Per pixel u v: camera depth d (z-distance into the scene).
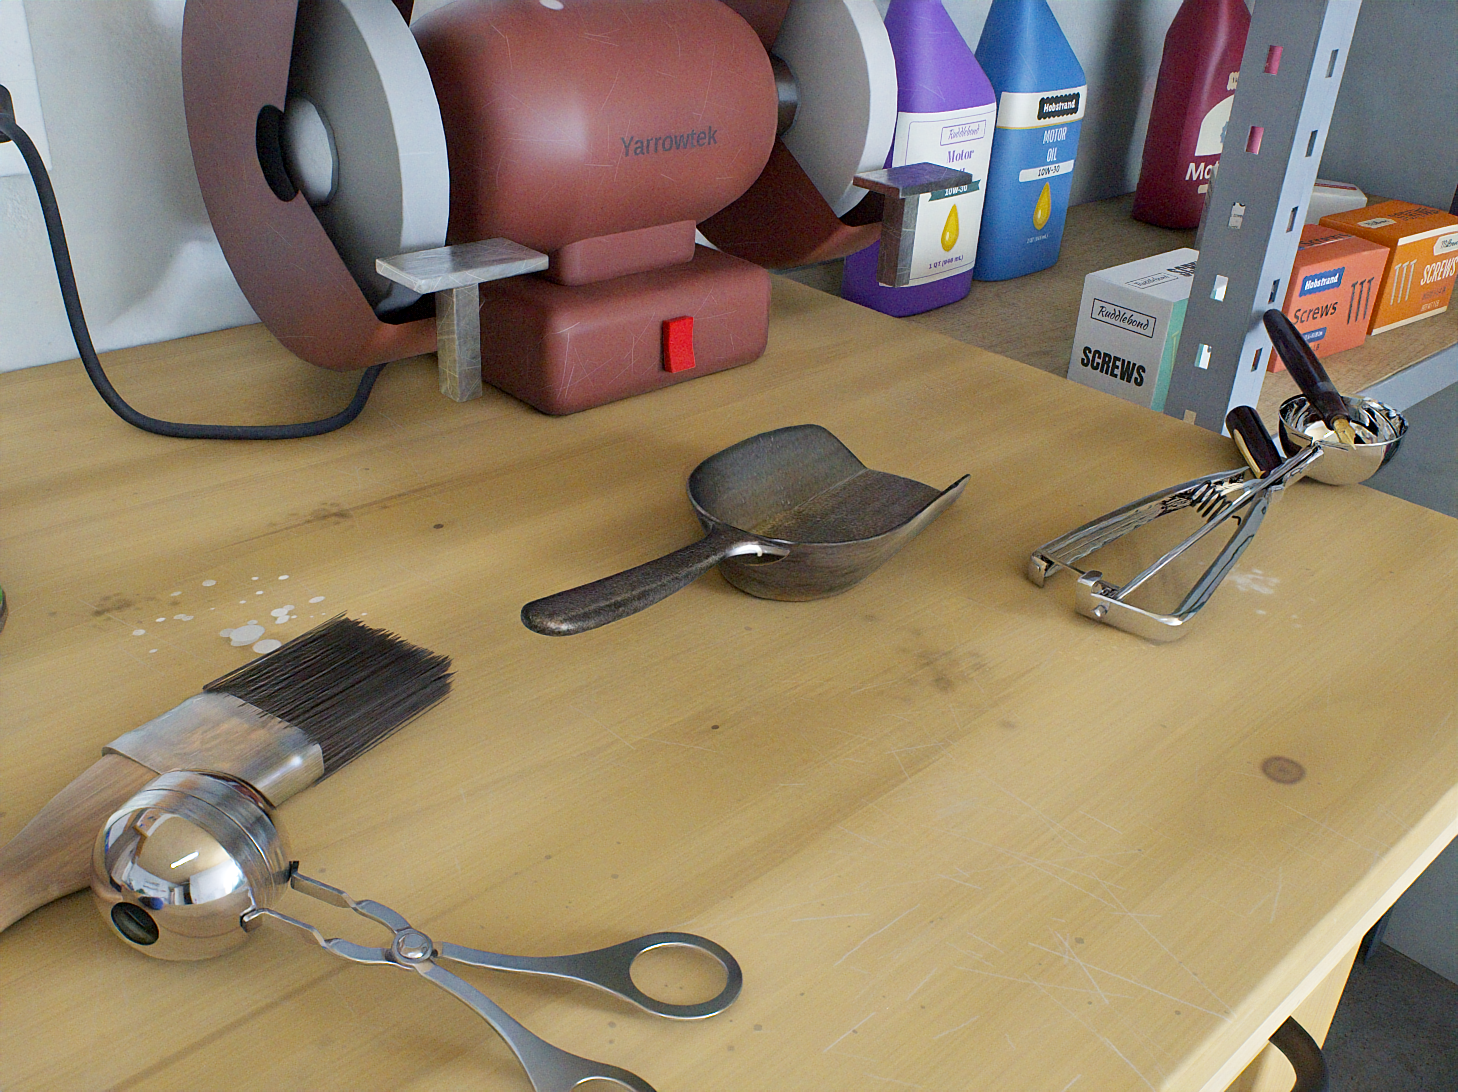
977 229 0.970
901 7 0.862
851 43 0.705
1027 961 0.357
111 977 0.335
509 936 0.354
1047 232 1.050
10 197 0.646
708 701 0.453
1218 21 1.127
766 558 0.490
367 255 0.572
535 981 0.341
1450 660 0.504
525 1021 0.330
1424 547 0.585
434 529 0.549
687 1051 0.325
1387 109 1.371
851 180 0.732
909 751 0.435
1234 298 0.704
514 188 0.602
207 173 0.629
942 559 0.551
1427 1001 1.567
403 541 0.539
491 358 0.666
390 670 0.432
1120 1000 0.347
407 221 0.545
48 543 0.522
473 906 0.363
